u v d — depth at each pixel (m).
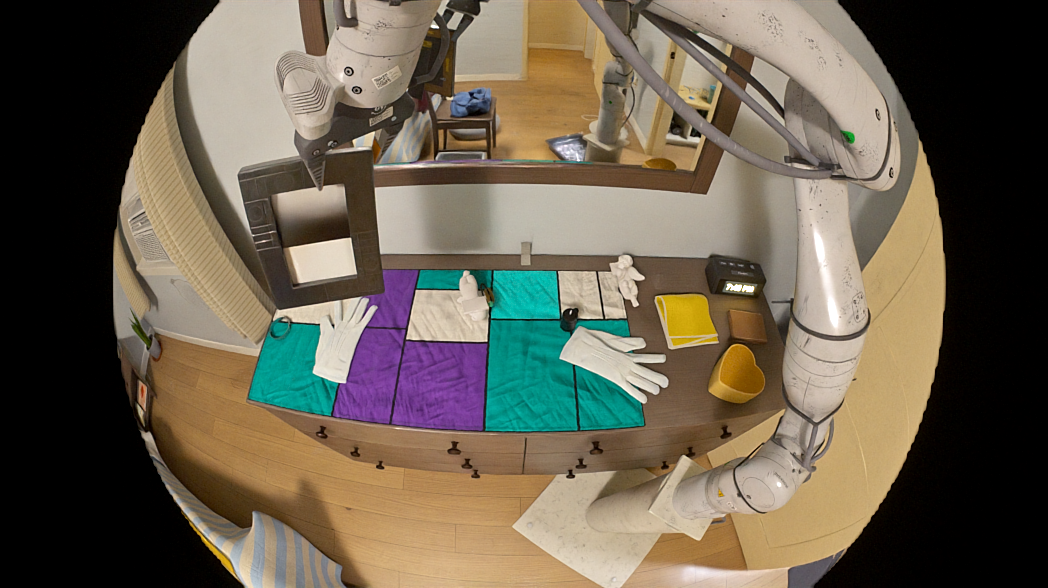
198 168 0.650
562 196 0.825
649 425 0.682
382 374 0.735
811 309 0.237
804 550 0.640
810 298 0.238
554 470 1.144
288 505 1.118
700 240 0.936
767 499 0.313
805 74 0.123
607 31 0.120
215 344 1.513
